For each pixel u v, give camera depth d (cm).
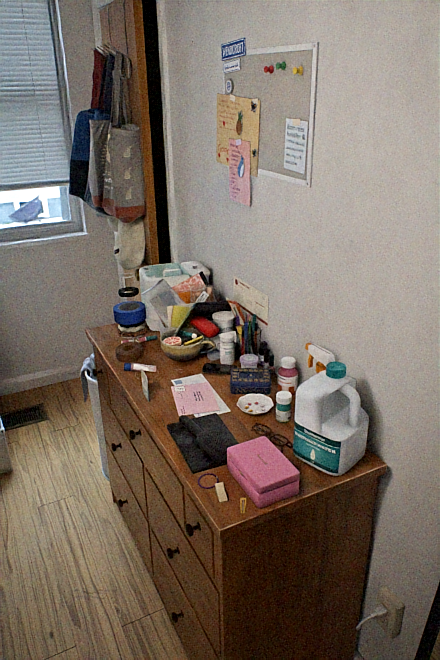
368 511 142.5
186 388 168.3
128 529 229.3
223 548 121.9
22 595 200.7
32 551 219.3
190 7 182.7
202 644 153.3
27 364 329.6
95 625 189.2
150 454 162.7
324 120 132.6
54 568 211.6
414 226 113.6
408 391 125.4
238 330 179.2
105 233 321.3
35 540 224.6
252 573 130.1
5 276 304.5
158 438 145.9
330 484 128.4
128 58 219.5
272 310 174.6
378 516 145.8
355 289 135.1
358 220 128.9
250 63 155.4
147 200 233.5
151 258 244.5
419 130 107.4
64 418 305.2
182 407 158.6
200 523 131.6
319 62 129.9
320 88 131.5
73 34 275.3
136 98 222.0
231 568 125.8
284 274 163.6
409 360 123.1
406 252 117.1
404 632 146.0
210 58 177.5
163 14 201.5
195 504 133.5
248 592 132.1
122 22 224.1
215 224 199.6
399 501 136.5
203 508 122.4
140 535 202.2
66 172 300.6
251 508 121.6
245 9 153.5
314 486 127.8
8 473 263.1
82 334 338.7
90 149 240.3
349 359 143.2
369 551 153.0
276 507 121.9
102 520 234.2
